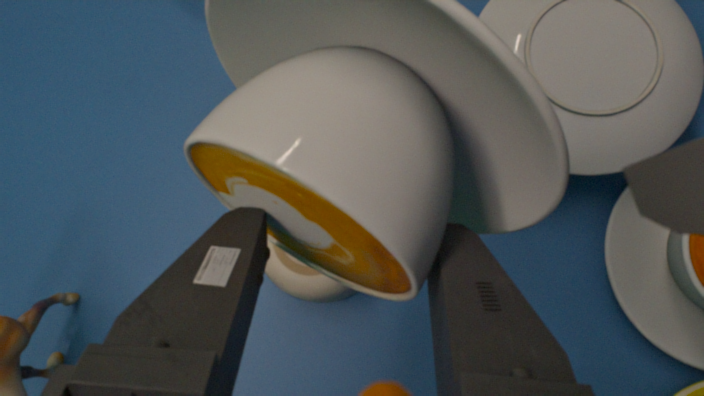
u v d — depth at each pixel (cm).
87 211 43.4
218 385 14.5
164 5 46.4
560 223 39.6
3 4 48.1
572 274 38.8
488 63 15.1
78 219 43.4
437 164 16.8
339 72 16.4
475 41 14.2
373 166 15.0
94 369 13.3
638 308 36.4
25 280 42.8
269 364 39.7
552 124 15.0
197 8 46.0
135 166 43.8
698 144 9.5
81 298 42.1
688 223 9.5
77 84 45.8
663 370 37.0
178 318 15.6
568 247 39.2
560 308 38.4
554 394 13.4
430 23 15.4
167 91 44.8
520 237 39.6
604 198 39.6
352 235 16.8
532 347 15.4
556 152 15.9
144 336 15.0
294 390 39.1
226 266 17.4
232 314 15.8
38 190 44.2
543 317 38.4
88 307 41.9
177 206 42.8
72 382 13.0
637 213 37.9
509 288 17.3
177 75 45.0
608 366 37.4
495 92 16.6
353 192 14.6
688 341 35.9
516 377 13.8
